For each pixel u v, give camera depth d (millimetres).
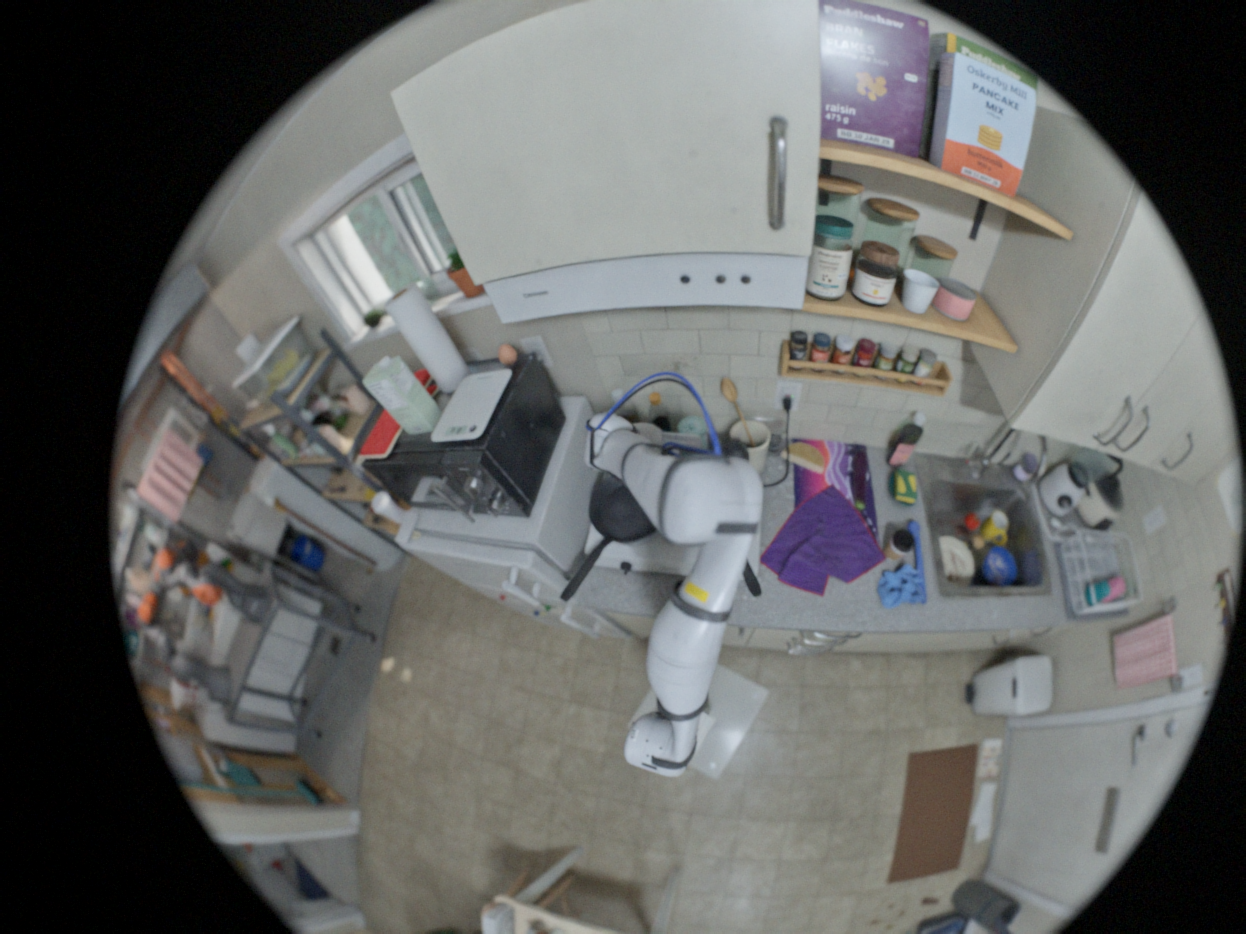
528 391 793
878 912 920
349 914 742
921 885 945
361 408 1104
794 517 1027
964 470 1030
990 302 527
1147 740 354
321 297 696
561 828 1355
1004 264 442
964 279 552
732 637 1370
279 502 1254
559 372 1045
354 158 351
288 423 1401
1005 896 607
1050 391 419
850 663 1614
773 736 1504
